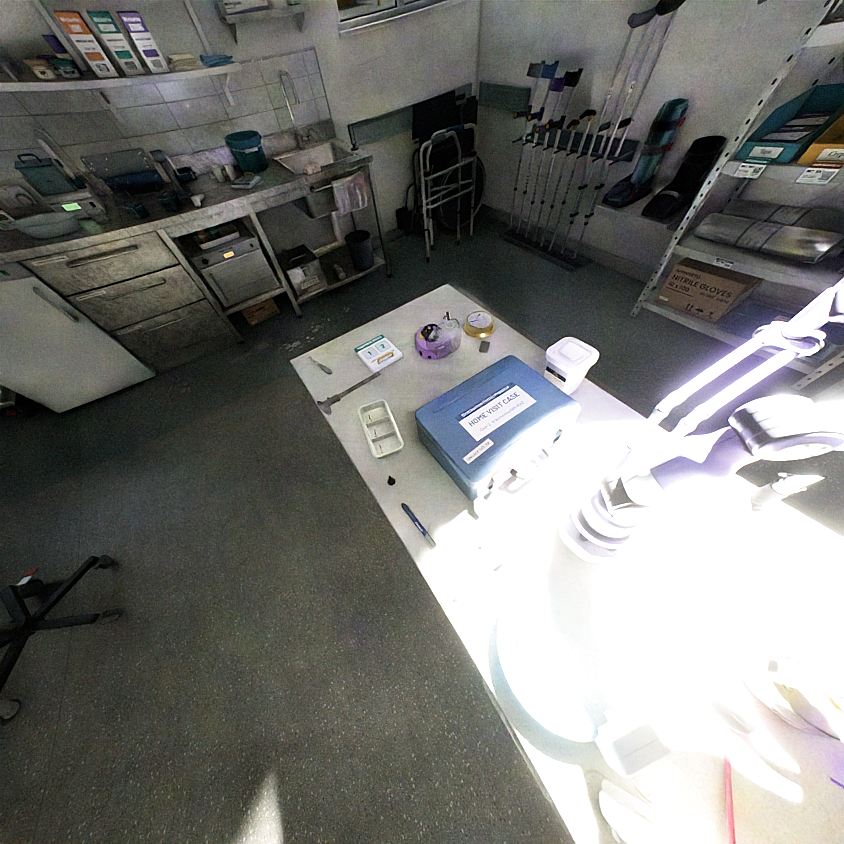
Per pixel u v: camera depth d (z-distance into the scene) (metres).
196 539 1.681
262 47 2.165
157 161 1.972
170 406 2.272
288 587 1.497
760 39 1.751
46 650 1.487
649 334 2.218
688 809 0.543
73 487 1.954
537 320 2.424
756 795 0.550
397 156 2.939
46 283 1.888
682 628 0.653
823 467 1.607
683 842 0.530
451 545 0.775
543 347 2.249
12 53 1.827
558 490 0.829
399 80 2.632
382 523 1.626
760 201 1.931
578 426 0.935
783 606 0.667
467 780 1.118
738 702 0.598
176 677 1.361
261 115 2.319
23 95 1.890
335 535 1.615
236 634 1.415
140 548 1.689
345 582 1.483
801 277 1.645
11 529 1.840
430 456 0.925
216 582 1.547
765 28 1.733
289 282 2.602
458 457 0.776
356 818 1.105
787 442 0.394
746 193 1.955
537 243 3.019
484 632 0.671
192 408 2.240
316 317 2.733
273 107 2.329
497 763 1.131
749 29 1.764
